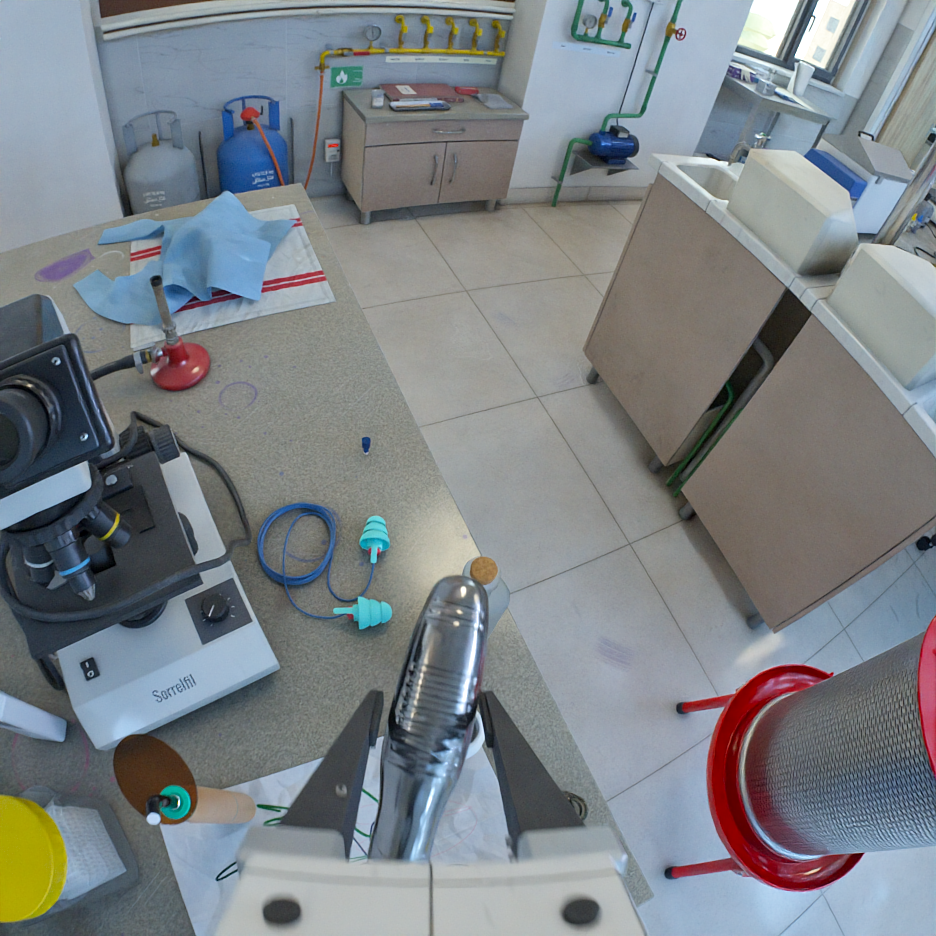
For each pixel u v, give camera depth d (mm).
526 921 66
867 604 1605
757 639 1482
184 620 431
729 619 1511
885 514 997
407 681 171
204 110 1896
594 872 77
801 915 1005
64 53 1274
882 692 645
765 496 1326
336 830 100
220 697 435
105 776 384
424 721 162
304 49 1870
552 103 2283
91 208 1769
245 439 614
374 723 161
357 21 1856
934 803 497
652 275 1502
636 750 1258
